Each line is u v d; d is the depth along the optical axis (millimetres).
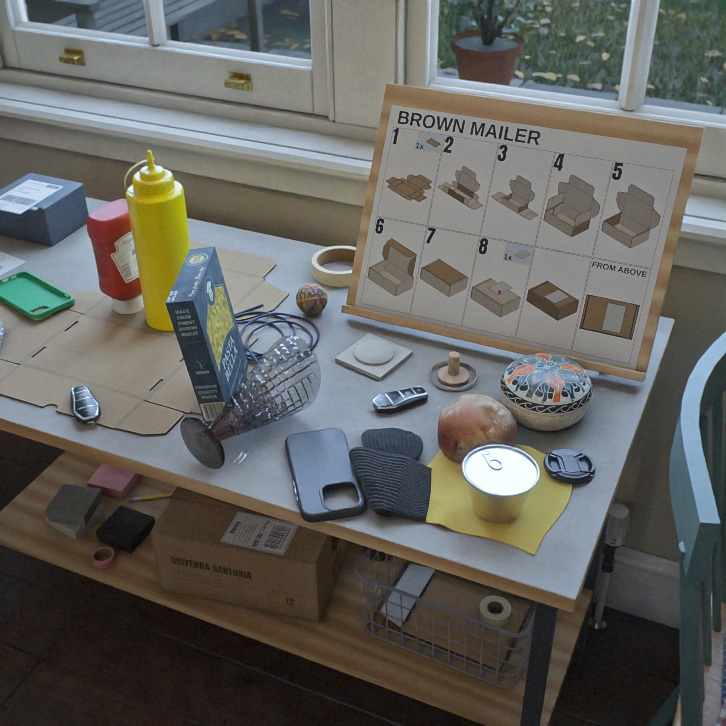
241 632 1699
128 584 1781
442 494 1167
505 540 1104
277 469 1209
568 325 1360
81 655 1918
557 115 1343
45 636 1957
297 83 1777
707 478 962
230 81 1804
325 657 1642
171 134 1801
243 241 1700
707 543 927
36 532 1893
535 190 1362
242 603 1726
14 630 1970
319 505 1138
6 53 2028
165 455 1234
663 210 1301
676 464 1036
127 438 1263
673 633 1941
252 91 1826
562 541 1102
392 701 1822
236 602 1729
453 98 1395
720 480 1249
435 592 1730
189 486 1208
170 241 1383
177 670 1885
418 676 1608
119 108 1912
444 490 1173
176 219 1373
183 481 1208
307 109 1797
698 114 1527
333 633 1683
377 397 1306
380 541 1113
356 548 1846
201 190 1886
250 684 1857
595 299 1343
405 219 1436
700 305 1579
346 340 1442
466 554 1088
